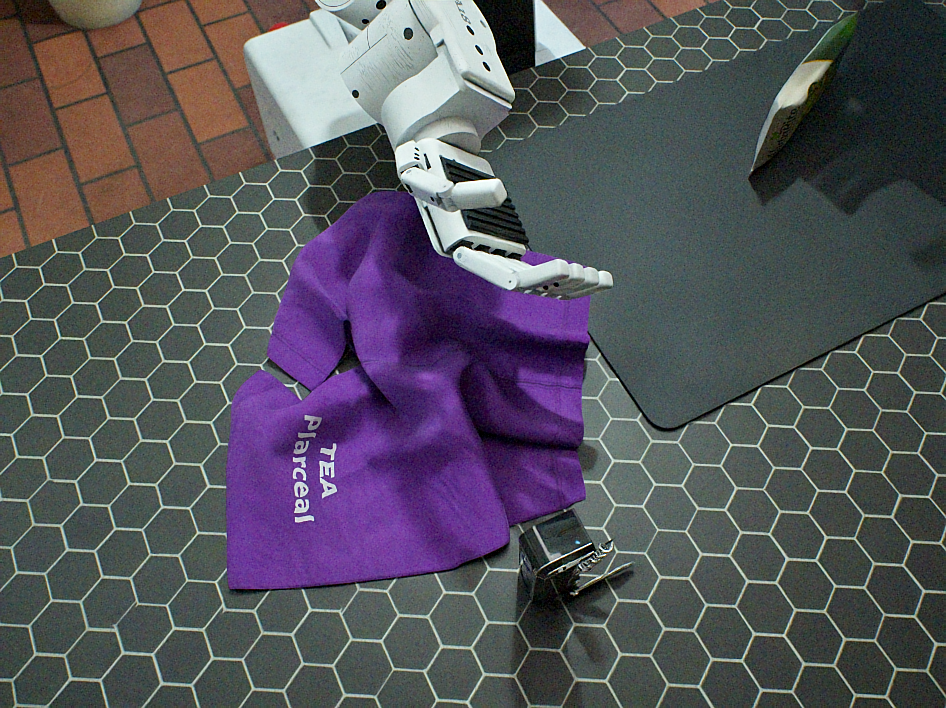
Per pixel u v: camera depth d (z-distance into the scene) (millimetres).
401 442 576
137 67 1837
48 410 610
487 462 559
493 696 508
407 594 540
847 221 700
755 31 833
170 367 629
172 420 606
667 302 656
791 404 613
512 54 1041
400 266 638
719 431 601
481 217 522
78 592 541
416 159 485
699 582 544
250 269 678
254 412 572
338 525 562
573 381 621
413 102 541
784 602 537
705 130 756
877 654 521
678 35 830
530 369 626
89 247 690
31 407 612
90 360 633
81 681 512
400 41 549
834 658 519
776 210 706
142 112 1763
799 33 831
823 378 624
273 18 1925
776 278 669
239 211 710
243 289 667
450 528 556
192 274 675
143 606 536
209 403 613
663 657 520
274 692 509
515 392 615
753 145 746
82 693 509
